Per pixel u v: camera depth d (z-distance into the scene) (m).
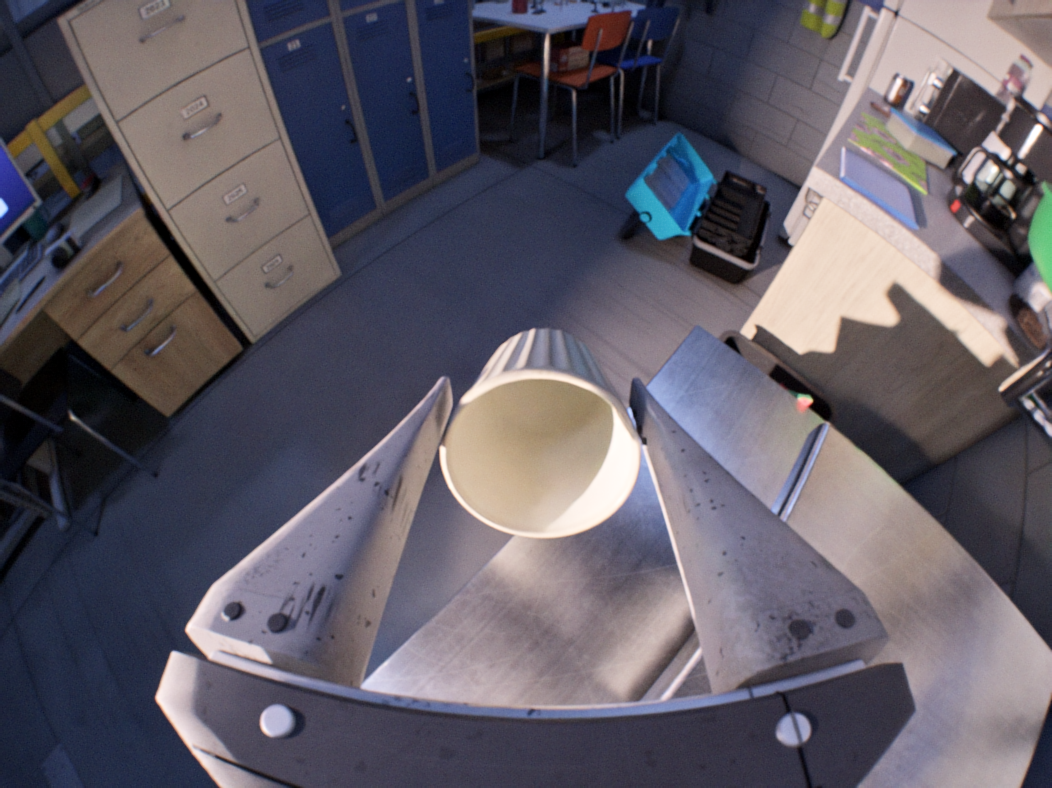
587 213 1.822
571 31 2.216
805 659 0.056
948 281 0.462
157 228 1.003
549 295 1.567
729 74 1.886
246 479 1.193
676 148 1.779
